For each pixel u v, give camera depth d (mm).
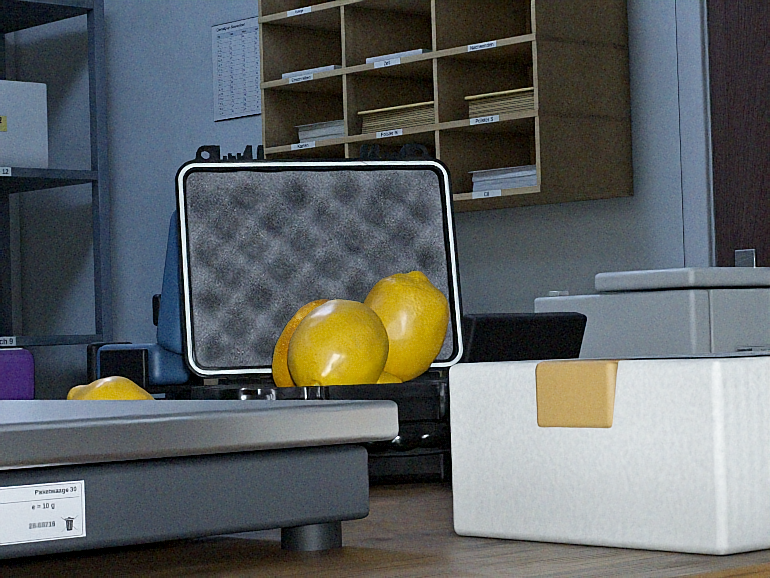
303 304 1449
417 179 1485
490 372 914
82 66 4837
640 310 1845
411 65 3682
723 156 3455
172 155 4576
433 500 1140
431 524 991
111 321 4660
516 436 898
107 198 4667
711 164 3472
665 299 1821
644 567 780
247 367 1420
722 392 812
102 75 4671
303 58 4022
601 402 857
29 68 5006
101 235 4651
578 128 3481
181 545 925
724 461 811
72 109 4868
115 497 802
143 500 811
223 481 840
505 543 888
